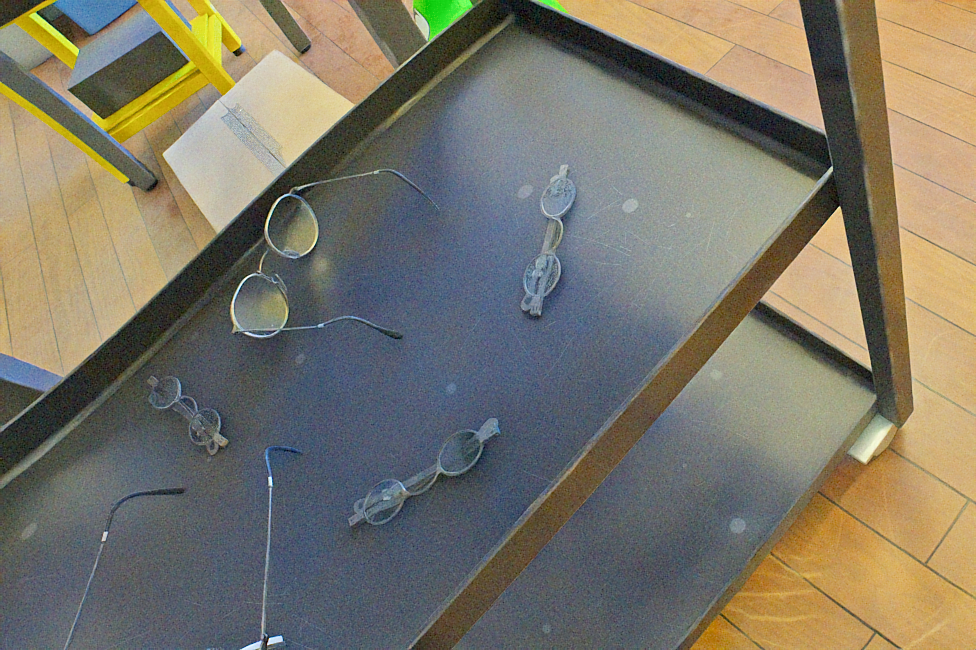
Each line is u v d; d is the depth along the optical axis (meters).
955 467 0.764
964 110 1.079
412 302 0.467
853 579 0.709
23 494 0.422
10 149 1.685
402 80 0.591
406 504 0.376
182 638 0.340
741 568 0.609
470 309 0.455
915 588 0.691
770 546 0.637
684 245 0.456
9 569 0.387
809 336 0.755
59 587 0.373
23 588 0.377
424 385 0.425
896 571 0.706
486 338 0.439
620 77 0.568
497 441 0.393
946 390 0.822
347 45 1.558
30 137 1.703
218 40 1.512
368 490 0.384
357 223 0.526
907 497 0.754
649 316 0.428
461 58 0.628
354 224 0.526
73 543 0.390
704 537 0.664
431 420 0.408
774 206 0.462
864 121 0.371
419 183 0.539
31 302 1.242
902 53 1.178
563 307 0.443
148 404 0.452
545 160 0.527
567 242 0.475
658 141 0.516
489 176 0.528
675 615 0.620
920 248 0.948
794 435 0.715
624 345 0.419
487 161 0.539
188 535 0.381
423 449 0.397
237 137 1.264
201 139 1.293
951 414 0.803
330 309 0.477
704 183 0.484
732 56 1.251
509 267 0.471
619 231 0.472
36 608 0.367
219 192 1.167
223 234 0.506
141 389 0.463
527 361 0.423
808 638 0.678
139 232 1.309
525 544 0.335
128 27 1.399
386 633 0.329
